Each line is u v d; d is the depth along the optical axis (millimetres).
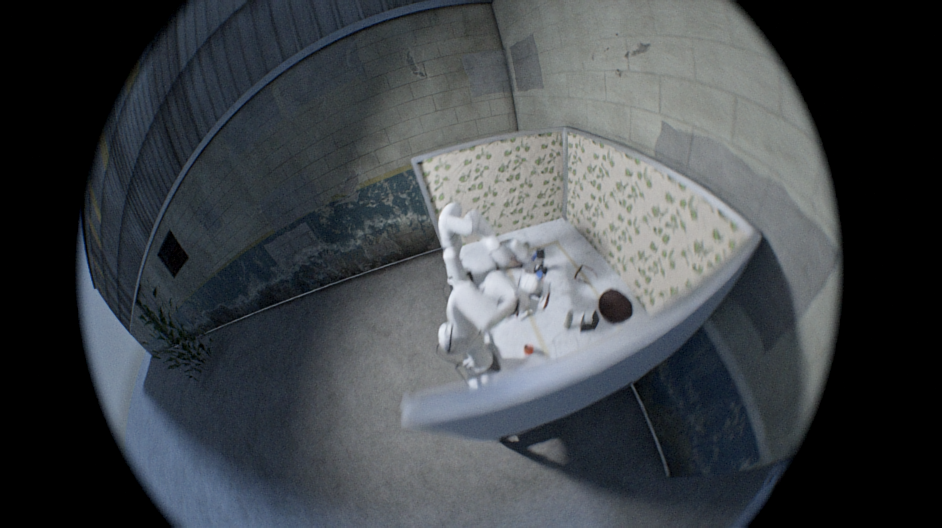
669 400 834
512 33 1238
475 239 1860
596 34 569
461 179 1488
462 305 661
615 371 338
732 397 335
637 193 884
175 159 991
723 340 467
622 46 490
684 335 465
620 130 863
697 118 368
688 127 437
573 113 1194
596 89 861
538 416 488
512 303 647
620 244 1171
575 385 297
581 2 457
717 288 255
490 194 1603
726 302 460
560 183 1614
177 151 960
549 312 1235
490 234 1100
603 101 866
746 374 284
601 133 1030
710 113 291
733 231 359
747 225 275
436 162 1375
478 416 294
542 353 1070
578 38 701
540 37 983
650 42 335
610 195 1125
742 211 314
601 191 1202
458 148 1307
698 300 239
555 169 1525
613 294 1064
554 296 1304
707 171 437
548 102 1412
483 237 1112
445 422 291
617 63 597
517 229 1862
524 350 1077
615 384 531
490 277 723
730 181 335
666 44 271
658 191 729
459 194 1564
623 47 489
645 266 975
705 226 503
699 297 242
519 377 269
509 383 272
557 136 1342
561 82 1120
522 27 1065
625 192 978
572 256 1500
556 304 1260
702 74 217
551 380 254
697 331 652
